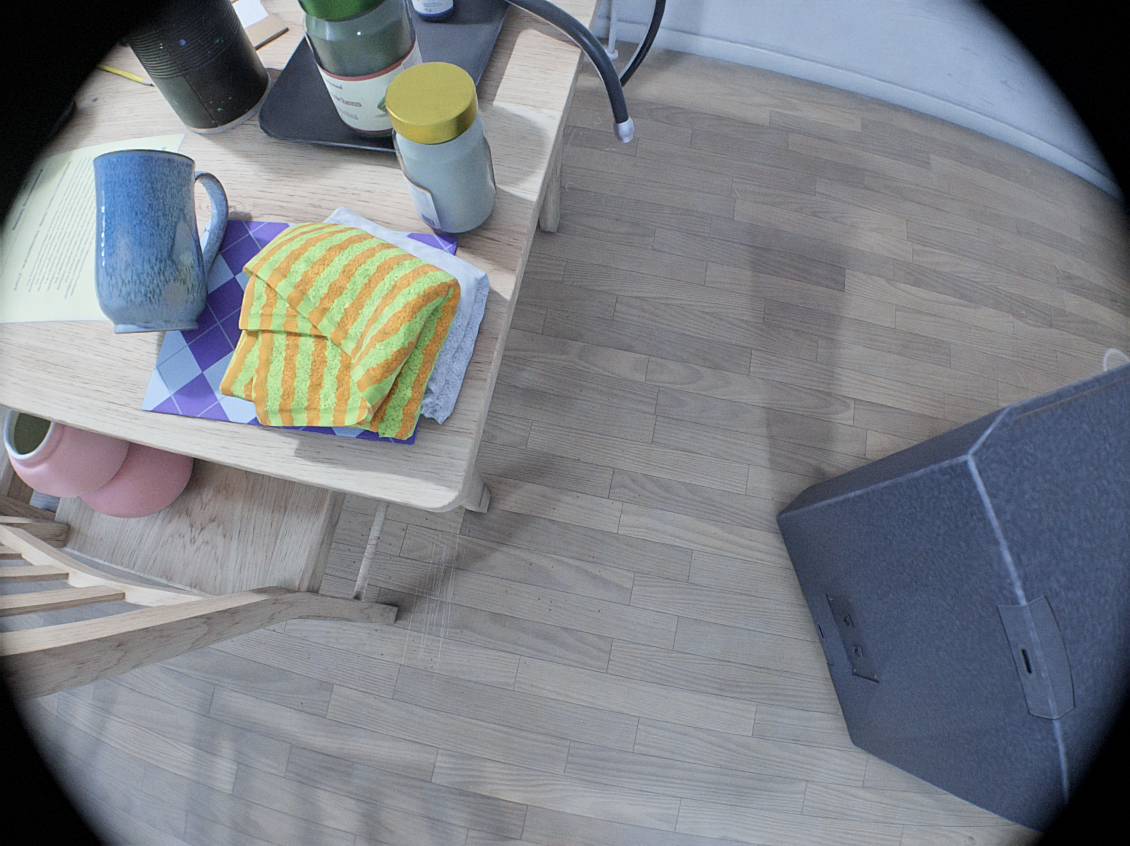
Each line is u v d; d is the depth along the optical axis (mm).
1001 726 588
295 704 1017
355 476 386
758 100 1417
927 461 659
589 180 1330
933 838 970
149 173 326
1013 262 1313
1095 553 542
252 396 359
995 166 1398
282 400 358
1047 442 573
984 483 560
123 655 356
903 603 752
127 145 461
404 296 339
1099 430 579
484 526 1113
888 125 1415
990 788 619
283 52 491
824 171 1361
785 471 1156
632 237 1291
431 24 493
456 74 332
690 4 1319
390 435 356
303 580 644
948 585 646
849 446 1173
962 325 1258
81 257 429
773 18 1301
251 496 664
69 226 438
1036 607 529
